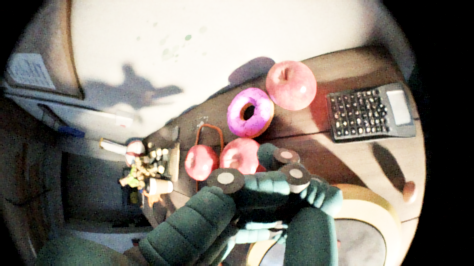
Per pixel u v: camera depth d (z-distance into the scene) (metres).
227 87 0.331
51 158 0.752
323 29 0.098
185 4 0.108
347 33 0.074
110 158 1.408
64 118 0.472
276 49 0.181
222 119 0.336
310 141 0.172
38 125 0.384
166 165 0.499
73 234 0.761
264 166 0.096
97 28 0.100
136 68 0.241
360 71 0.092
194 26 0.151
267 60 0.215
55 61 0.097
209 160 0.276
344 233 0.063
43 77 0.106
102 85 0.277
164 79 0.297
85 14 0.056
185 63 0.243
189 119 0.468
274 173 0.055
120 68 0.229
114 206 1.988
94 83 0.257
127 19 0.110
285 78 0.157
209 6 0.113
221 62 0.239
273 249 0.118
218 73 0.276
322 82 0.156
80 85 0.239
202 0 0.102
